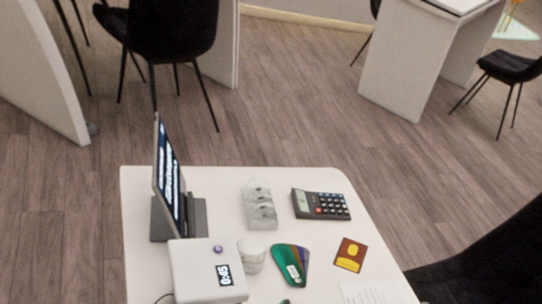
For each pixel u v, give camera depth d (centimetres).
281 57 344.5
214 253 66.5
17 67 196.6
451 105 361.0
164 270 77.7
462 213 252.2
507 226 132.3
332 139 275.3
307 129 276.3
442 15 268.1
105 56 274.8
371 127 299.4
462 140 319.7
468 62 381.3
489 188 279.9
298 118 283.3
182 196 85.9
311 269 86.7
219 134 247.9
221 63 279.5
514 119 352.1
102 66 266.2
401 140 296.8
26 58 188.8
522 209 129.2
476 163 299.7
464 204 259.4
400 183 258.8
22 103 213.9
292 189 100.1
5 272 154.9
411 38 286.2
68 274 160.1
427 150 295.8
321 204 99.5
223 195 95.9
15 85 206.7
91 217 181.7
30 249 163.8
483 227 247.2
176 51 200.3
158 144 73.9
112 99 245.5
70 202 184.7
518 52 510.2
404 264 209.1
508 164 310.4
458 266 141.5
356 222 100.9
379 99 324.6
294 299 80.2
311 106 299.3
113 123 230.5
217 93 279.9
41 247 165.5
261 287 80.3
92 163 204.9
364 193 242.7
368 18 418.9
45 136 209.7
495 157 313.2
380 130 299.6
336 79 341.1
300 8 392.2
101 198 190.7
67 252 166.7
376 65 310.4
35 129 211.2
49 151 203.3
